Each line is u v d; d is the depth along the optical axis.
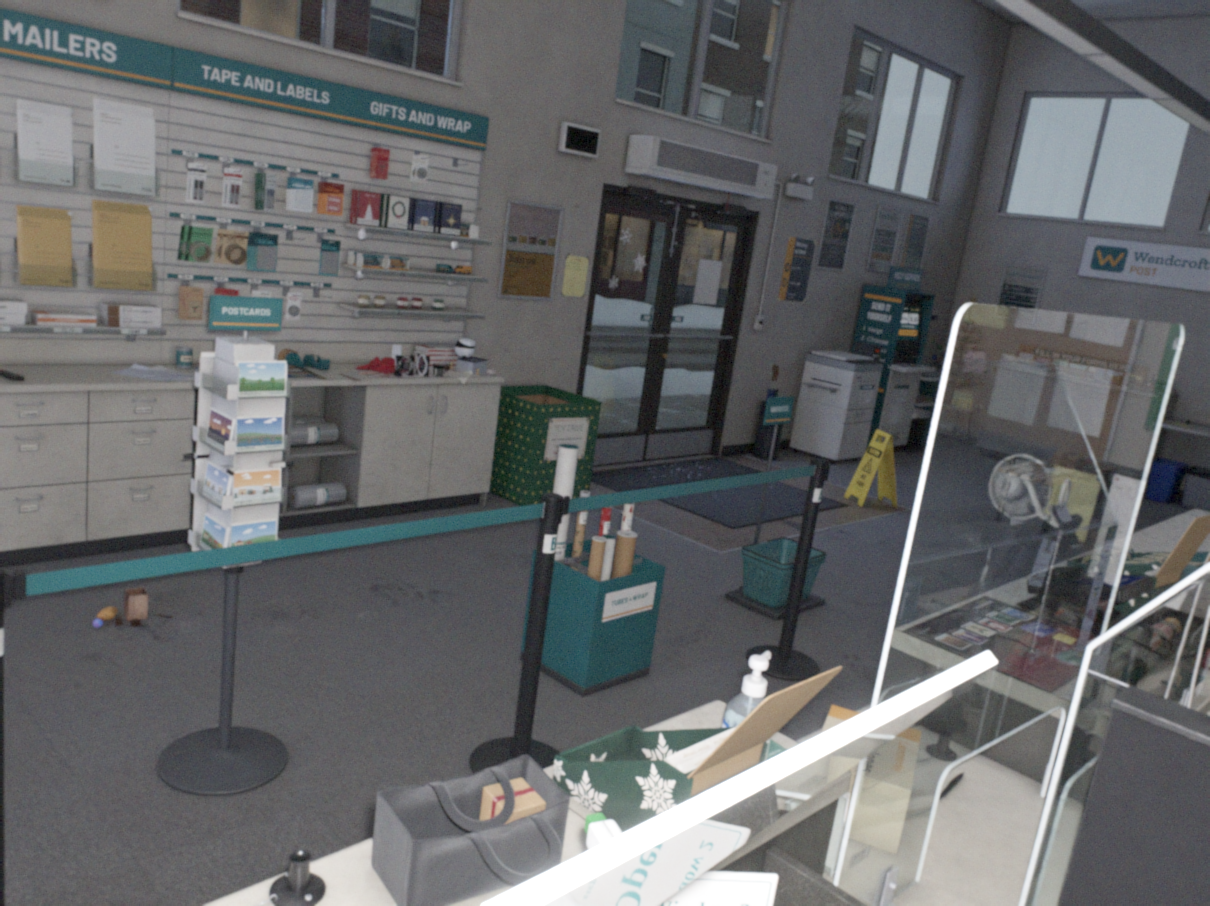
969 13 9.826
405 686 3.836
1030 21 4.652
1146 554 2.778
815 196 8.753
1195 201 9.397
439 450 5.911
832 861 1.563
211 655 3.869
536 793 1.192
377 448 5.591
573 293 6.968
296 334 5.521
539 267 6.685
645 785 1.241
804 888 1.339
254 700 3.580
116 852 2.696
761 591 5.157
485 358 6.554
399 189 5.763
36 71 4.324
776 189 8.327
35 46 4.272
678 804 1.204
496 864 1.036
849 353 9.343
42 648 3.742
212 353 2.883
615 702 3.941
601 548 3.854
